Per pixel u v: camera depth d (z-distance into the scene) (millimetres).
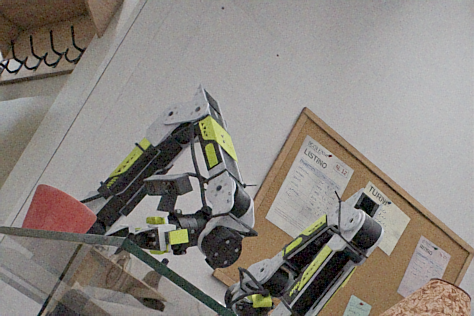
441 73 4260
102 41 3634
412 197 4202
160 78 3667
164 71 3673
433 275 4280
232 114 3811
